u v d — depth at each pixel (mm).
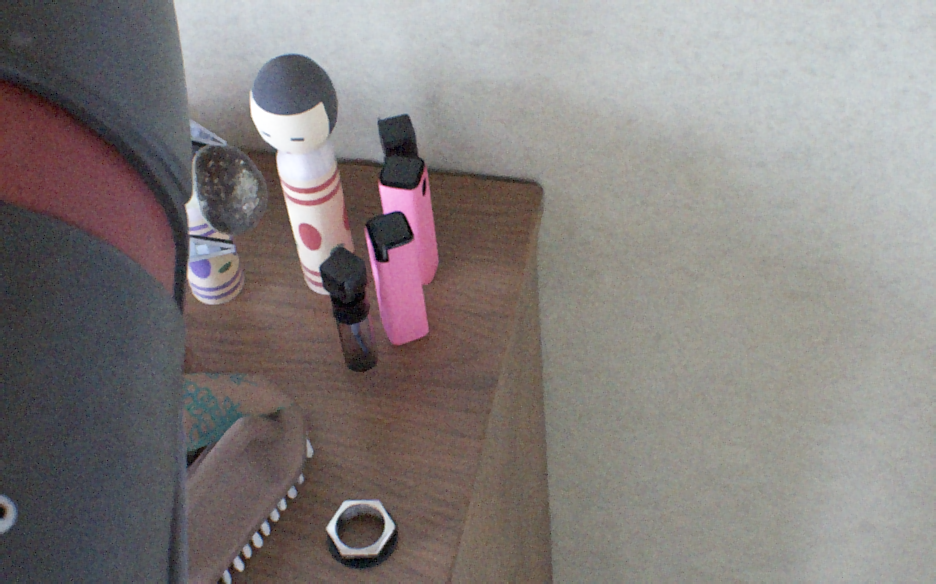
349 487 956
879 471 1302
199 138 649
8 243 273
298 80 898
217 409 938
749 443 1310
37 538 255
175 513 330
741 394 1255
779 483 1350
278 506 946
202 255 639
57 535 258
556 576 1582
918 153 997
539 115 1046
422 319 1005
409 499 948
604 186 1089
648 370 1256
